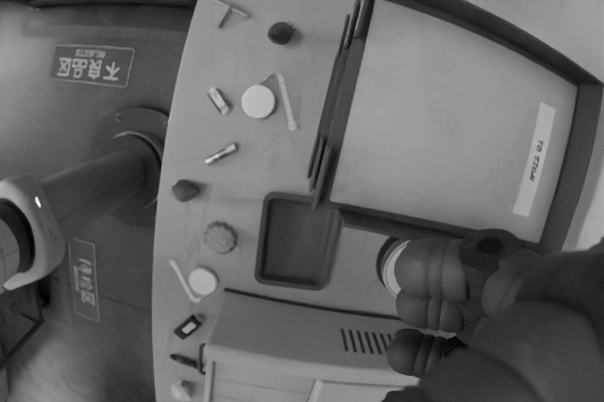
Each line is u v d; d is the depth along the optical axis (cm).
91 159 117.6
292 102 51.9
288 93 51.5
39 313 125.9
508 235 6.6
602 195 35.4
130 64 113.9
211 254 58.1
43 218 53.3
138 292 140.9
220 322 49.2
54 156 121.1
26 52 105.9
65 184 67.8
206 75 49.9
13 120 114.1
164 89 118.1
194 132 52.2
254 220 56.8
